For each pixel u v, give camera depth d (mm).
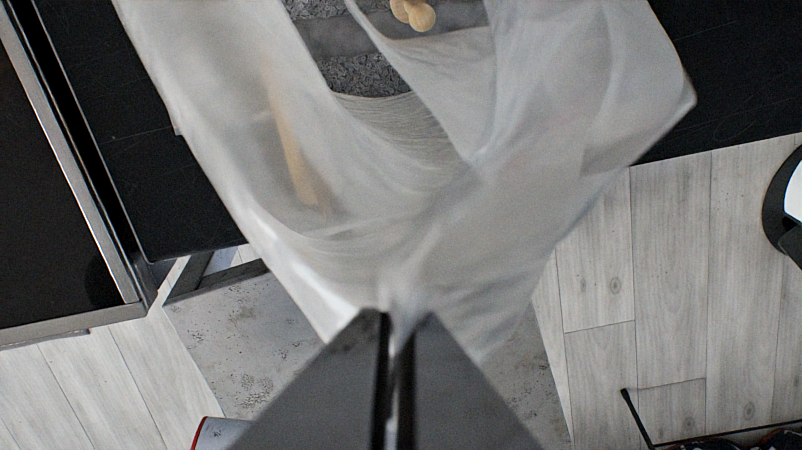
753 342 1641
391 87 391
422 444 68
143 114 395
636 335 1613
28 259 418
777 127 420
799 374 1695
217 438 563
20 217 405
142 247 435
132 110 394
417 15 268
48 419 1635
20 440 1660
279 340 707
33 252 416
